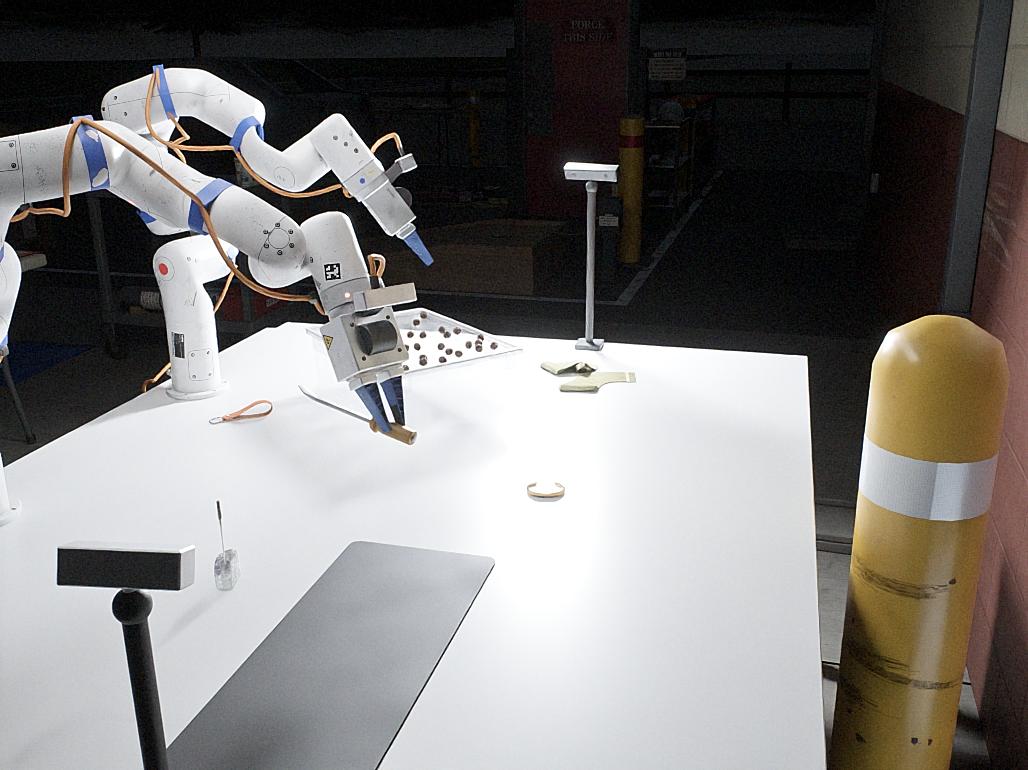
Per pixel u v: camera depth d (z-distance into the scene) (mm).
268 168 1771
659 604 1242
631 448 1730
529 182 8845
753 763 964
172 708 1055
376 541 1411
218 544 1407
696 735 1004
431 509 1507
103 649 1161
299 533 1437
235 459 1702
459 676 1103
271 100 10611
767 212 9032
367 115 11895
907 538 1301
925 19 4401
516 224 6947
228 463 1685
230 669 1121
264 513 1500
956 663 1362
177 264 1914
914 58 4735
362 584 1291
